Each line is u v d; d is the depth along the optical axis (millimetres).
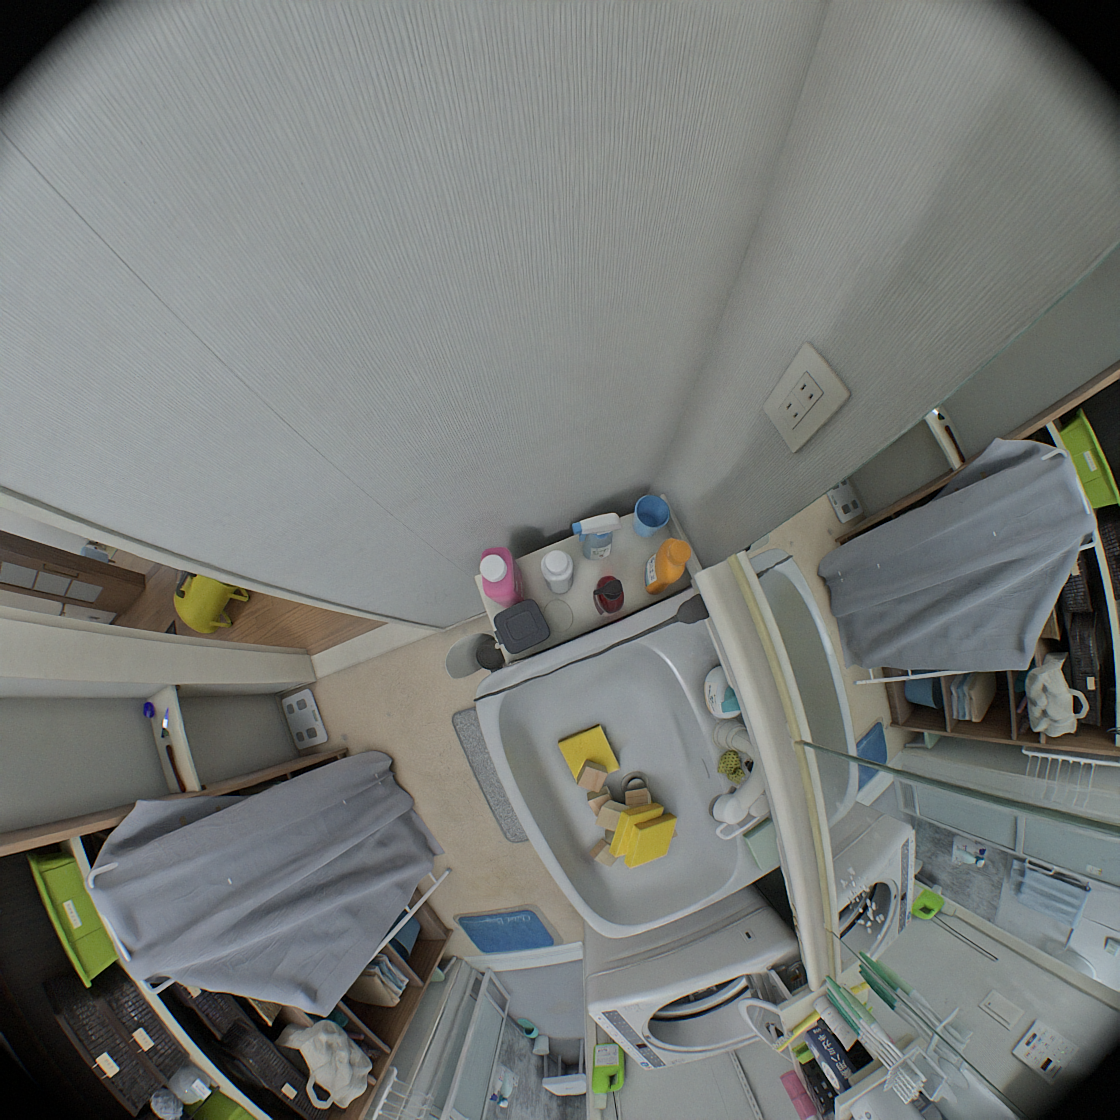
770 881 697
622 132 92
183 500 210
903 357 133
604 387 401
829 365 212
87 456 83
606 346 328
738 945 364
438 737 1340
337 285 147
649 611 636
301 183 65
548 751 712
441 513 545
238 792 784
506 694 618
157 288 55
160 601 1541
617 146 104
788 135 73
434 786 1284
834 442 255
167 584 1572
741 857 498
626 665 724
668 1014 360
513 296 229
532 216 156
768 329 260
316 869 610
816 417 259
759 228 176
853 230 101
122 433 103
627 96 64
